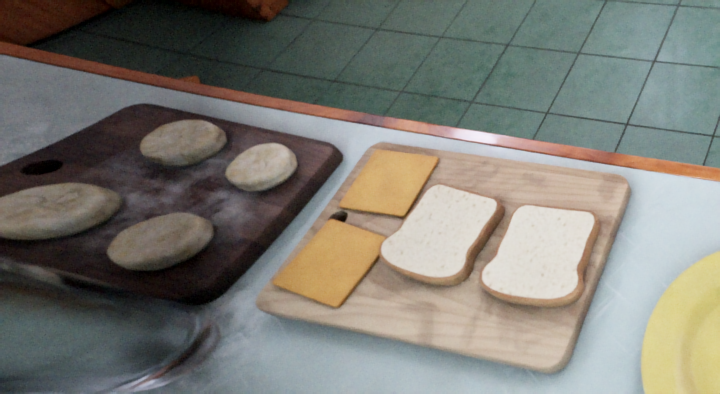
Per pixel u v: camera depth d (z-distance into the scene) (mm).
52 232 646
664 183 613
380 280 574
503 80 2120
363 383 536
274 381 552
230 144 713
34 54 851
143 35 2487
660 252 566
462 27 2329
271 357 566
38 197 663
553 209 574
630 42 2134
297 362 559
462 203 596
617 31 2180
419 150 667
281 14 2525
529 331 519
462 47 2259
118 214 666
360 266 582
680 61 2038
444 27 2345
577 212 568
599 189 598
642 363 484
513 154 669
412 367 538
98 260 634
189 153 688
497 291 531
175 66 2377
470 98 2091
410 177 640
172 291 602
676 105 1924
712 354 496
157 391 565
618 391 495
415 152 666
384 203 624
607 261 569
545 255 545
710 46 2057
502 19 2321
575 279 525
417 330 537
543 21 2277
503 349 513
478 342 520
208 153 697
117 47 2449
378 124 730
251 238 628
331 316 559
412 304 553
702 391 480
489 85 2116
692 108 1905
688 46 2075
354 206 628
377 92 2180
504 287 532
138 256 609
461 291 553
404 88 2172
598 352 517
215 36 2469
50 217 648
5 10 2416
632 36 2151
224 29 2492
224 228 640
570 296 517
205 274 609
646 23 2180
